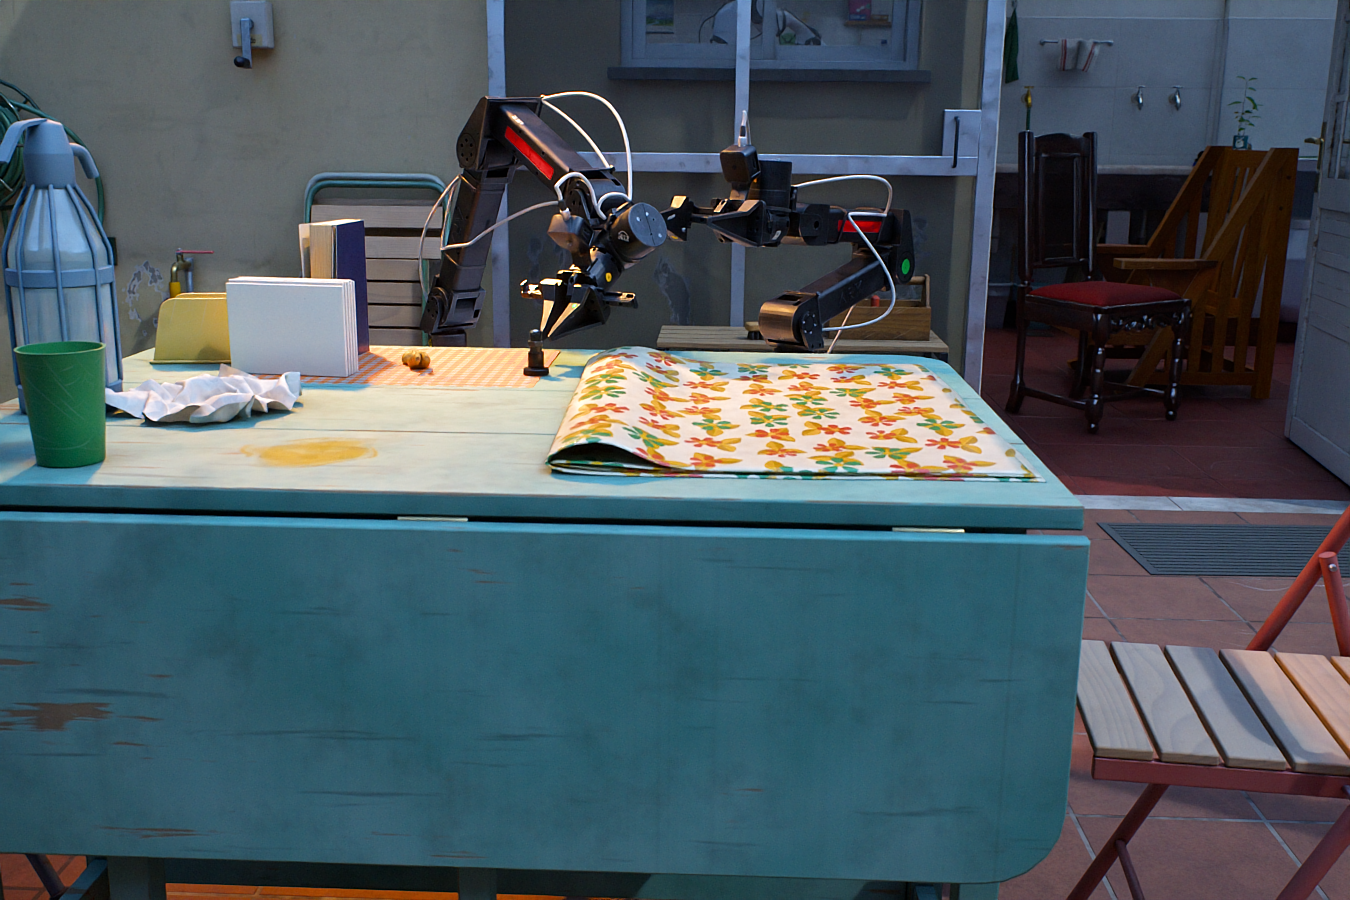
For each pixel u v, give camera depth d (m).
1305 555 3.412
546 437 1.342
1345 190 4.234
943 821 1.163
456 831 1.185
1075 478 4.170
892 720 1.143
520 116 1.885
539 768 1.167
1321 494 4.017
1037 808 1.157
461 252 2.021
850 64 3.519
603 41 3.583
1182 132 7.431
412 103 3.642
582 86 3.614
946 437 1.332
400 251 3.625
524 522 1.212
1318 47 7.230
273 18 3.603
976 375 3.690
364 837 1.190
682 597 1.124
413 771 1.172
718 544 1.111
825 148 3.573
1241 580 3.231
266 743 1.171
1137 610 3.019
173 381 1.610
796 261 3.703
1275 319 5.403
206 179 3.714
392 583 1.131
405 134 3.663
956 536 1.111
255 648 1.150
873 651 1.128
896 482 1.185
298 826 1.190
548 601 1.129
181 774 1.182
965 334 3.677
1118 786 2.203
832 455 1.256
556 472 1.206
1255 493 4.020
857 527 1.201
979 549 1.103
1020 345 5.069
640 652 1.137
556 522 1.211
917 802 1.160
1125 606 3.044
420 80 3.627
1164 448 4.583
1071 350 6.637
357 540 1.123
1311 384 4.516
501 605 1.132
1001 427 1.412
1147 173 7.028
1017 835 1.164
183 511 1.223
